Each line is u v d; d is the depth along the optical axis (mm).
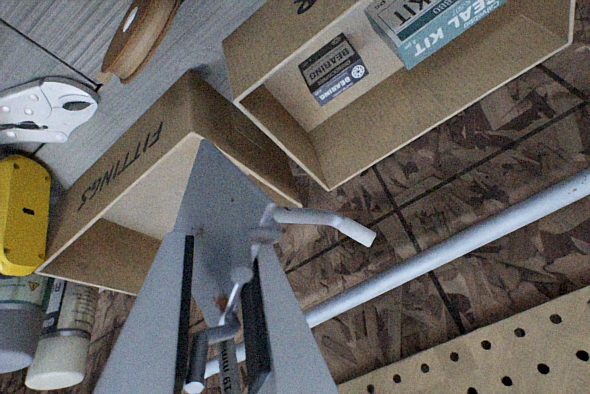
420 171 378
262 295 70
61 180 437
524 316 247
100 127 393
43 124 359
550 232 283
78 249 444
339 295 339
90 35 319
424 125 363
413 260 311
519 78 359
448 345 267
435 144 382
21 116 345
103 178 378
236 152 341
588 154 292
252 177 493
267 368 59
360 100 436
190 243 75
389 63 413
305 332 66
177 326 58
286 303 70
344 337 345
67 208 413
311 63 372
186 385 57
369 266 363
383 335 324
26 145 388
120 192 332
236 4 328
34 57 322
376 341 325
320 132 451
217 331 69
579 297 234
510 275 286
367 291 324
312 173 370
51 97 339
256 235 59
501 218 283
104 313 625
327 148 430
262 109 334
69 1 295
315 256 410
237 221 71
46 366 415
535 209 273
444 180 357
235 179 72
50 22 304
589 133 298
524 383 231
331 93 354
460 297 300
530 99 342
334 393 58
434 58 398
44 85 329
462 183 345
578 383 216
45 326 448
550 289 266
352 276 370
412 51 306
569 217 280
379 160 379
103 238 483
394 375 280
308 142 441
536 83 346
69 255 430
